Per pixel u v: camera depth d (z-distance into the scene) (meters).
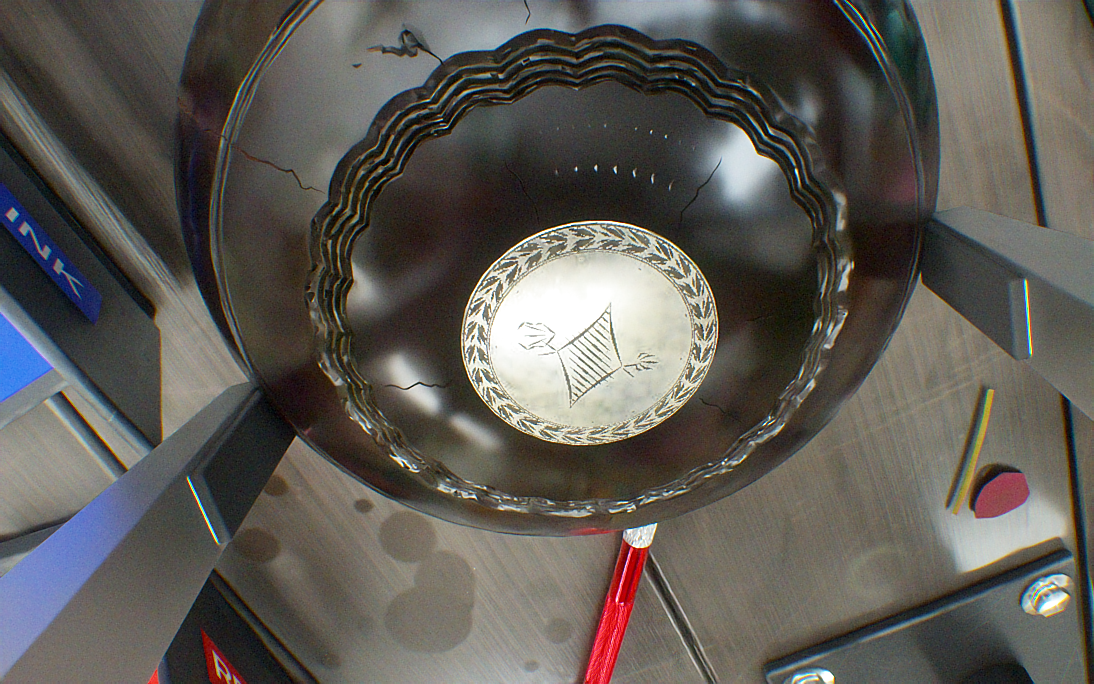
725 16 0.098
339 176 0.102
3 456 0.252
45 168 0.210
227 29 0.111
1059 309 0.092
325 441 0.128
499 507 0.128
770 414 0.120
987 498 0.289
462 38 0.096
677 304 0.102
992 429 0.276
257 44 0.105
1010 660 0.329
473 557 0.285
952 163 0.229
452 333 0.104
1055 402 0.273
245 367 0.129
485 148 0.096
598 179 0.097
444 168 0.097
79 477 0.258
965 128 0.224
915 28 0.122
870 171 0.109
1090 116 0.225
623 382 0.106
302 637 0.298
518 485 0.120
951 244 0.116
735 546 0.292
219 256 0.116
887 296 0.121
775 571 0.299
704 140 0.098
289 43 0.102
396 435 0.117
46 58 0.197
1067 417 0.280
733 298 0.104
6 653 0.075
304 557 0.280
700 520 0.284
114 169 0.212
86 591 0.085
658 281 0.101
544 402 0.107
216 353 0.240
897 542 0.298
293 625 0.295
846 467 0.279
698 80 0.098
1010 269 0.103
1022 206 0.237
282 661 0.305
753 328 0.107
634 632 0.309
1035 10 0.209
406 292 0.103
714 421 0.115
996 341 0.108
